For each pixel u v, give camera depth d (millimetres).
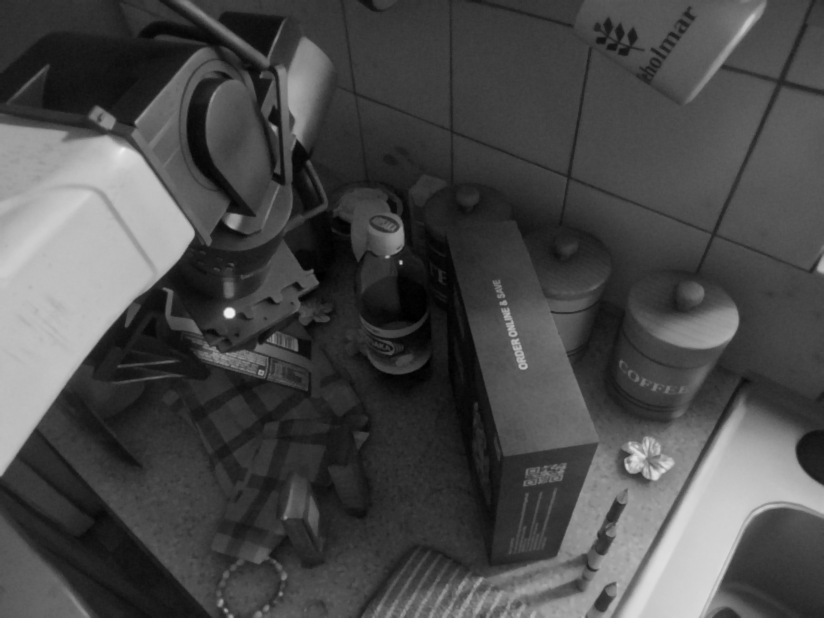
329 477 580
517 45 575
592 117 572
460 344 515
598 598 414
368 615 504
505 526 462
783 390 626
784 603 648
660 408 595
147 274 211
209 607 526
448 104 681
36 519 764
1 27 906
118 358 420
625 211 617
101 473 616
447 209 652
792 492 562
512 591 520
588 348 682
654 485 573
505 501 425
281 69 231
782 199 505
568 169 631
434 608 505
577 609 507
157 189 201
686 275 571
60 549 822
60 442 643
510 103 624
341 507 578
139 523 579
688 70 378
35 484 1327
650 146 552
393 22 657
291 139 294
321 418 631
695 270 608
